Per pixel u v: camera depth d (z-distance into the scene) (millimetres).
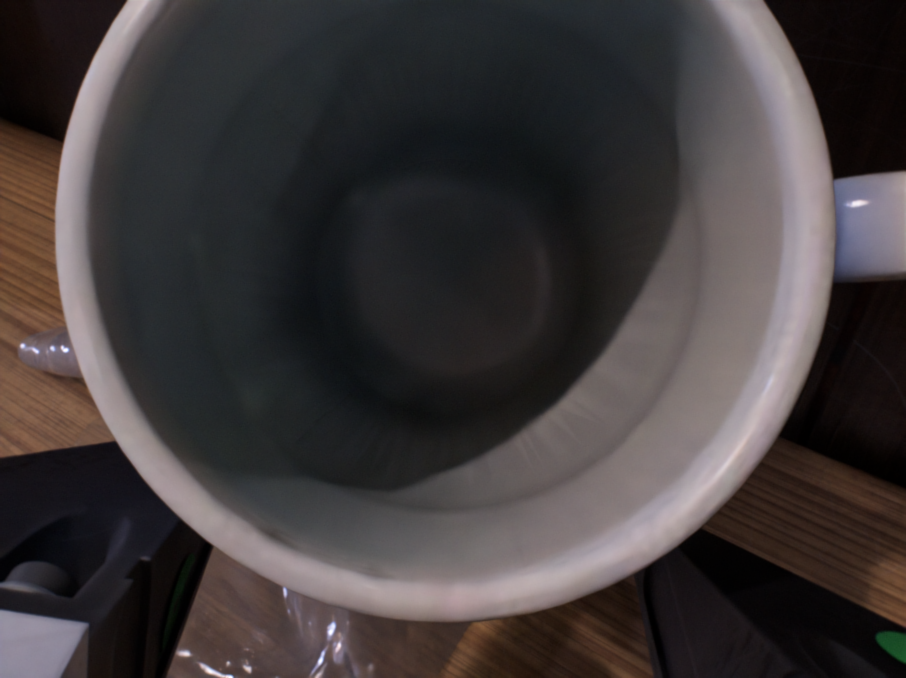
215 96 87
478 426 176
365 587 69
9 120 553
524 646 230
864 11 224
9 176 446
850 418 298
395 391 194
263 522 72
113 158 71
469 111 160
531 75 126
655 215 124
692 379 88
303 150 140
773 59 67
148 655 79
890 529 260
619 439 100
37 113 525
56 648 54
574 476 98
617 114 117
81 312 68
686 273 110
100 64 67
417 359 197
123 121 70
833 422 303
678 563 107
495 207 196
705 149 87
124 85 68
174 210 88
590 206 167
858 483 275
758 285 77
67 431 296
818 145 68
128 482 88
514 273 197
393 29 111
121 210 74
